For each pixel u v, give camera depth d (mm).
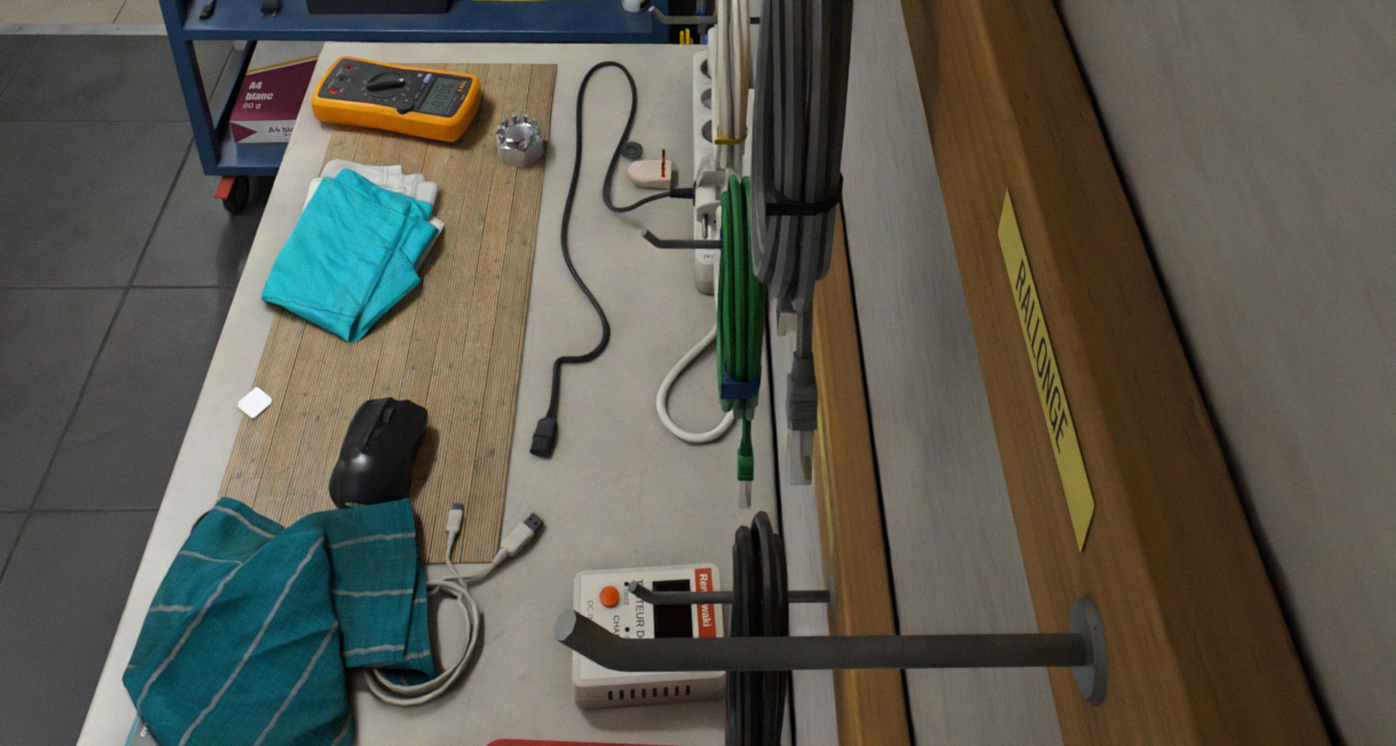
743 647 213
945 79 338
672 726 954
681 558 1058
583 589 1000
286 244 1273
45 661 1886
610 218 1355
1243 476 211
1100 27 283
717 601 561
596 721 955
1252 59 209
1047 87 284
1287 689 182
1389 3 169
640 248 1323
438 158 1416
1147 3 255
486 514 1082
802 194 368
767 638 215
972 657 214
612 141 1448
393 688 960
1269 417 202
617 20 2393
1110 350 228
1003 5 308
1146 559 197
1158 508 204
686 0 2970
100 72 2922
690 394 1185
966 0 314
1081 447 223
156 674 927
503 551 1049
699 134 1401
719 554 1062
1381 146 170
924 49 367
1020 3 309
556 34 2364
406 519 1053
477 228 1336
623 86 1523
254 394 1165
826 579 591
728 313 697
